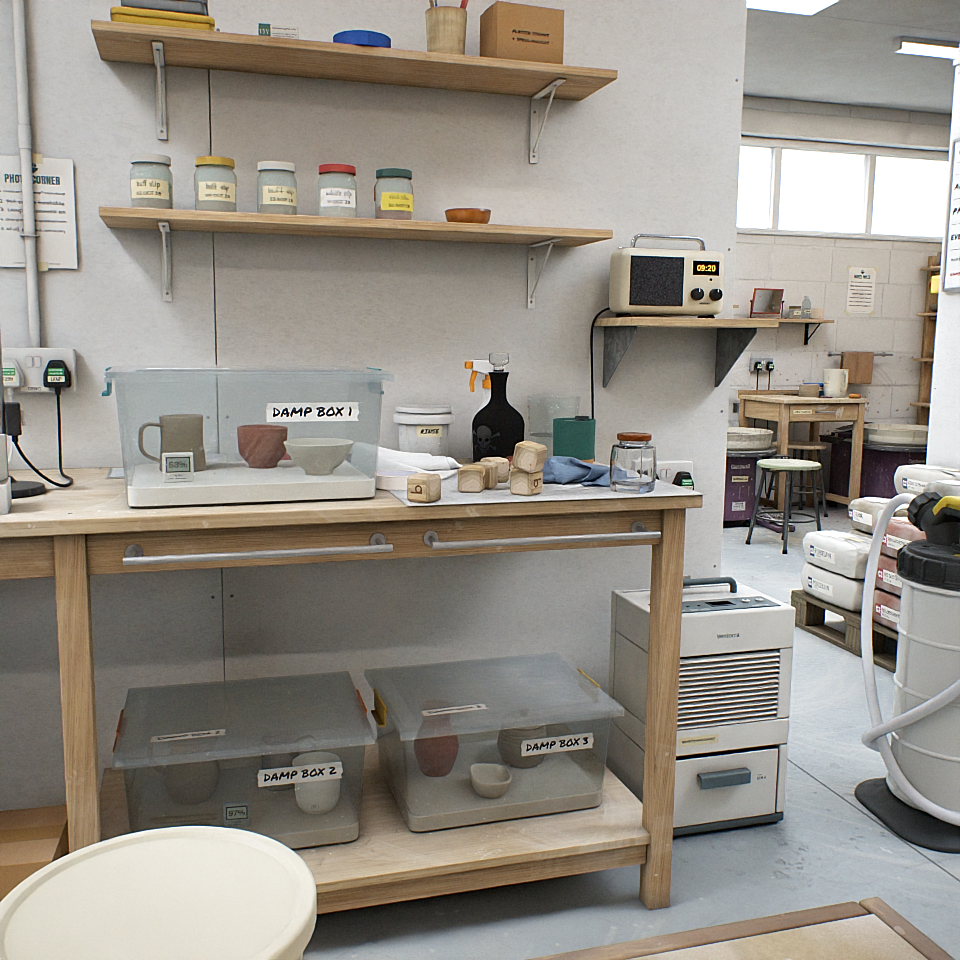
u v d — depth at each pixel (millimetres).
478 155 2131
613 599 2224
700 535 2415
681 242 2295
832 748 2578
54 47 1871
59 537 1449
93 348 1963
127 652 2062
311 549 1503
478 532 1647
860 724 2743
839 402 5800
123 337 1976
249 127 1990
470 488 1693
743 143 6138
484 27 1999
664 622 1759
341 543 1582
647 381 2318
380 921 1791
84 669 1484
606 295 2259
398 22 2045
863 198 6481
